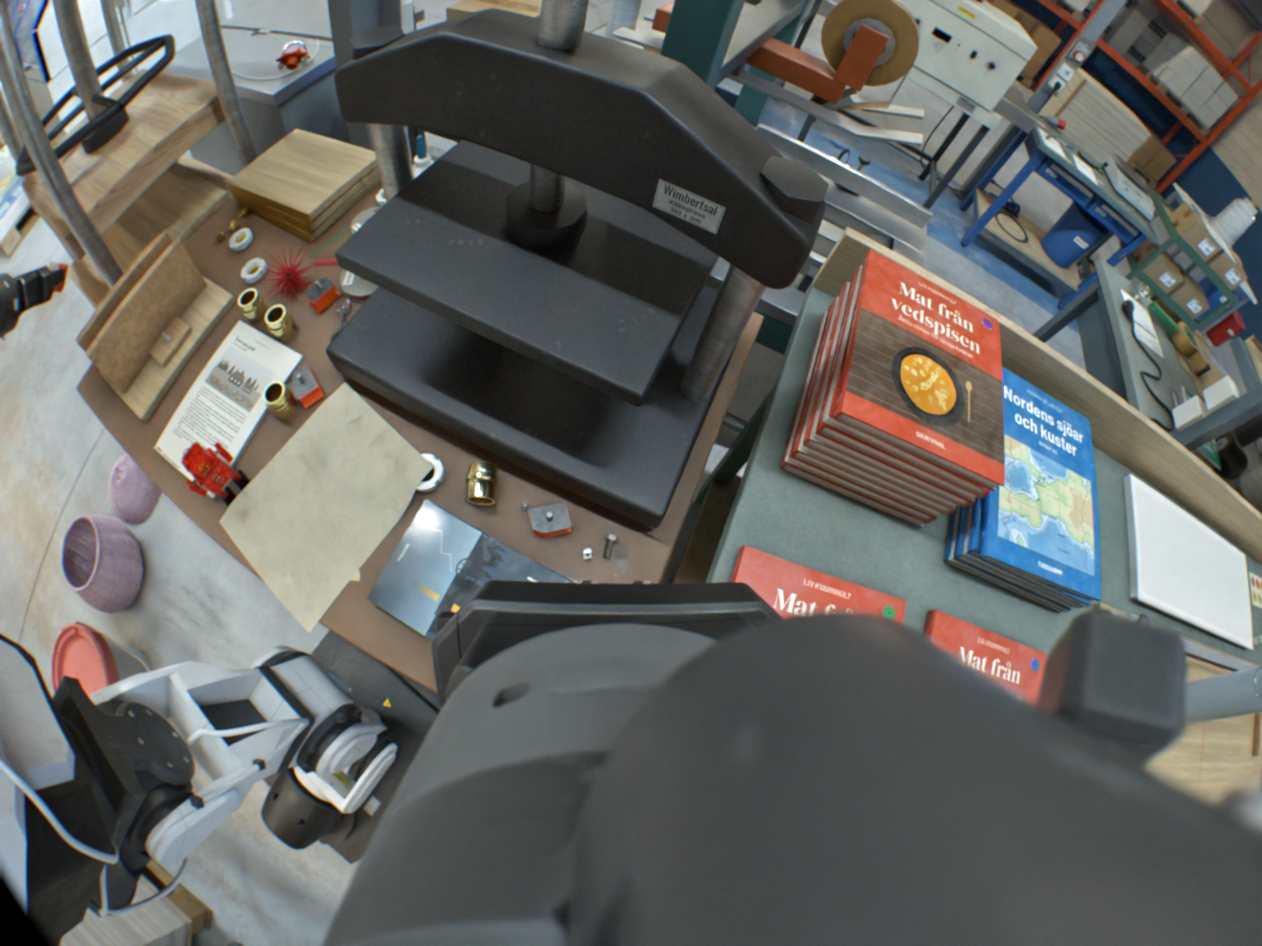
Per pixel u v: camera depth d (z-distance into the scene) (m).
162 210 0.644
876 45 0.775
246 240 0.598
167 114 0.475
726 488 1.333
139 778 0.151
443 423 0.577
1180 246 2.119
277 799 0.541
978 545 0.588
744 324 0.544
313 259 0.651
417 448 0.596
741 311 0.516
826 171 1.284
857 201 1.321
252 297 0.557
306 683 0.487
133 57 0.538
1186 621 0.751
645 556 0.638
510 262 0.474
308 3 0.961
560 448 0.590
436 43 0.307
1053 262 2.690
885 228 1.302
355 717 0.541
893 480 0.579
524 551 0.590
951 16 1.706
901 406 0.520
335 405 0.573
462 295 0.440
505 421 0.581
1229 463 1.006
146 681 0.236
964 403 0.556
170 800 0.172
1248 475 1.040
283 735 0.374
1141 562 0.748
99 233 0.389
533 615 0.134
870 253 0.627
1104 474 0.844
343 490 0.534
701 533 1.254
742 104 1.305
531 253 0.487
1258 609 0.888
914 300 0.611
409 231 0.451
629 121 0.345
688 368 0.641
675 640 0.086
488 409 0.580
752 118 1.335
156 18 0.957
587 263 0.504
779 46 0.867
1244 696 0.486
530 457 0.574
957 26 1.734
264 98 0.761
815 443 0.560
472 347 0.609
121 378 0.396
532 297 0.464
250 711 0.388
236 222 0.604
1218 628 0.759
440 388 0.570
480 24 0.318
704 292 0.774
